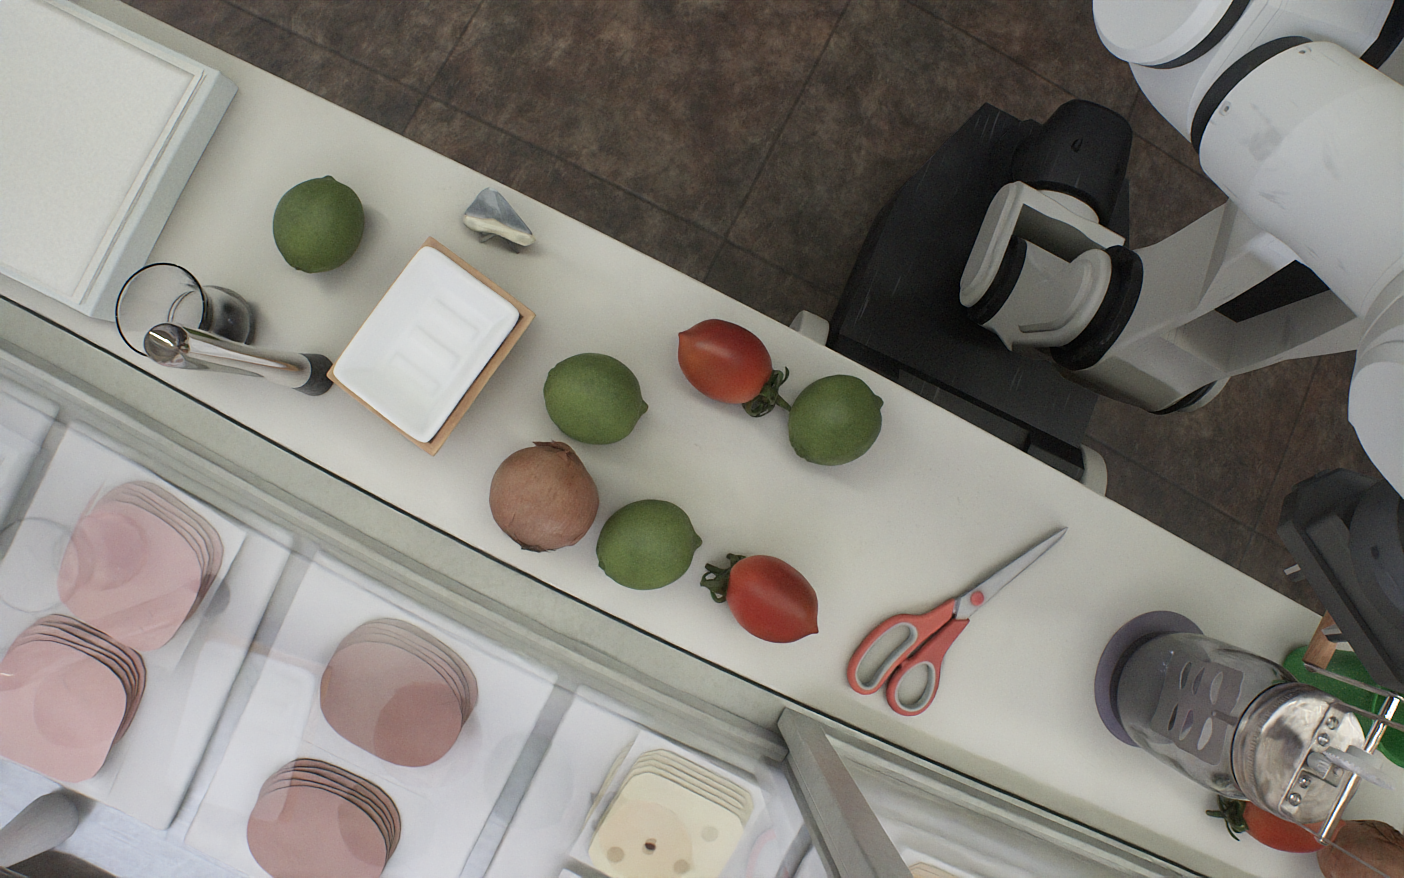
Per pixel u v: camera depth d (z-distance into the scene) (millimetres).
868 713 589
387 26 1345
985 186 1249
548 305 579
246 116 565
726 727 549
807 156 1400
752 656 583
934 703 593
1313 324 596
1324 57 282
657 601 579
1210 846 609
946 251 1240
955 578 598
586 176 1366
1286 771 444
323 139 569
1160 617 610
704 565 582
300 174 567
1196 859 608
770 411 570
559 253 581
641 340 584
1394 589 288
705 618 581
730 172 1387
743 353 534
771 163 1394
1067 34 1455
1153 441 1438
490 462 572
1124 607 609
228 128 563
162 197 540
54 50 521
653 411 583
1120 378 761
